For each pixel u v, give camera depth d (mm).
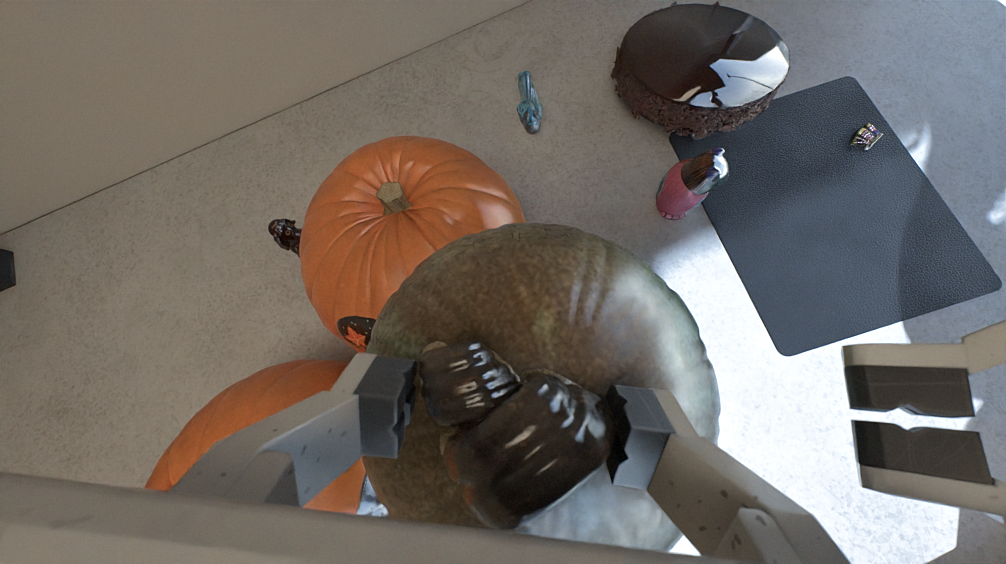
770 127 569
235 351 550
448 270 125
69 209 641
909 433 75
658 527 106
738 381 483
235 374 541
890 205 523
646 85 515
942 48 583
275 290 570
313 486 73
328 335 545
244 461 58
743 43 534
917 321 484
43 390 559
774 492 64
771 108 577
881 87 574
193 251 600
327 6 545
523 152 597
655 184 564
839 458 451
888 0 614
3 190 578
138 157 623
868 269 503
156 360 557
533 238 129
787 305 499
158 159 641
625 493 101
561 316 108
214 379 542
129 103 546
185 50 518
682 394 110
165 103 567
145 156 627
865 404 81
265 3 509
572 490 69
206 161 644
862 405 82
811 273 508
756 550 55
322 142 634
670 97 502
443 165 372
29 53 452
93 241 621
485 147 605
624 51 548
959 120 550
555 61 637
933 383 75
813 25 613
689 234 539
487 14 664
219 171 636
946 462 71
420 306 121
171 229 614
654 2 652
